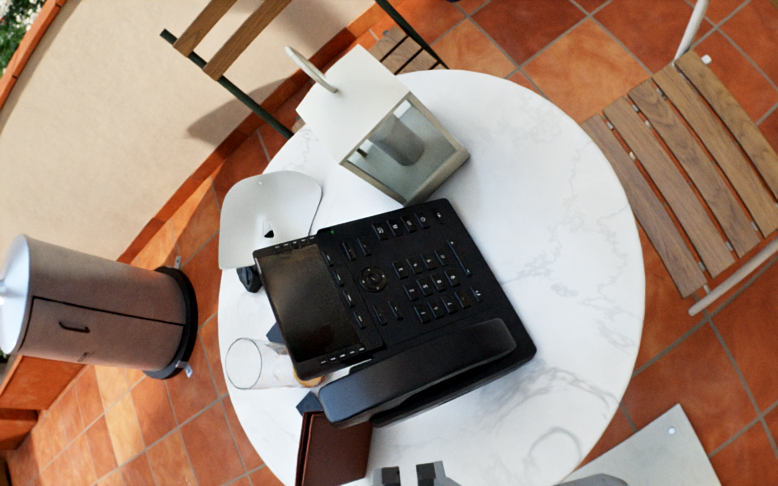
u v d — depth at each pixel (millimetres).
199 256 1975
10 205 1595
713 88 681
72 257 1514
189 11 1393
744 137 638
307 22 1649
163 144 1802
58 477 2382
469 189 615
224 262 673
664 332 1049
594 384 482
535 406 510
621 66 1245
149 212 2066
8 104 1268
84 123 1523
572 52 1336
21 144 1423
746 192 624
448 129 650
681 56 722
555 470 479
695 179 678
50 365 2174
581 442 473
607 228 514
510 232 575
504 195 589
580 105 1293
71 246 1971
